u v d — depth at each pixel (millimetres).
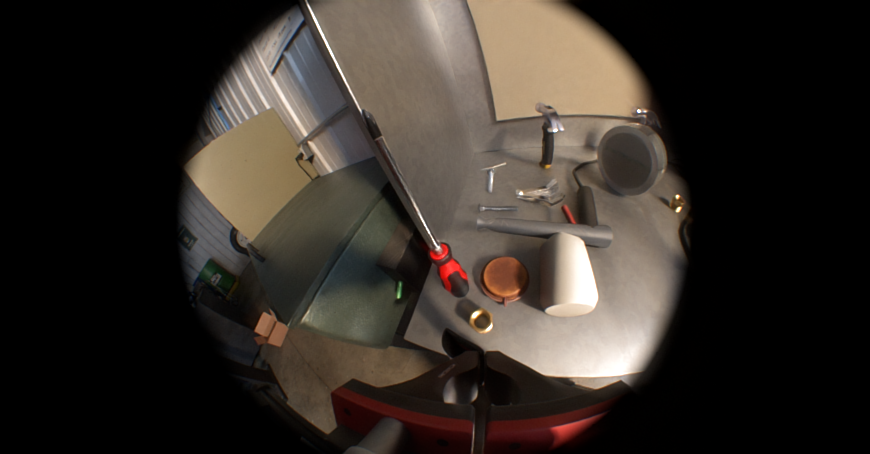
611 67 169
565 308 123
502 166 405
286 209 563
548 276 145
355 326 230
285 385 749
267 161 608
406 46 160
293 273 206
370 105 125
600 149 224
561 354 118
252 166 539
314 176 879
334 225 263
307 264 209
